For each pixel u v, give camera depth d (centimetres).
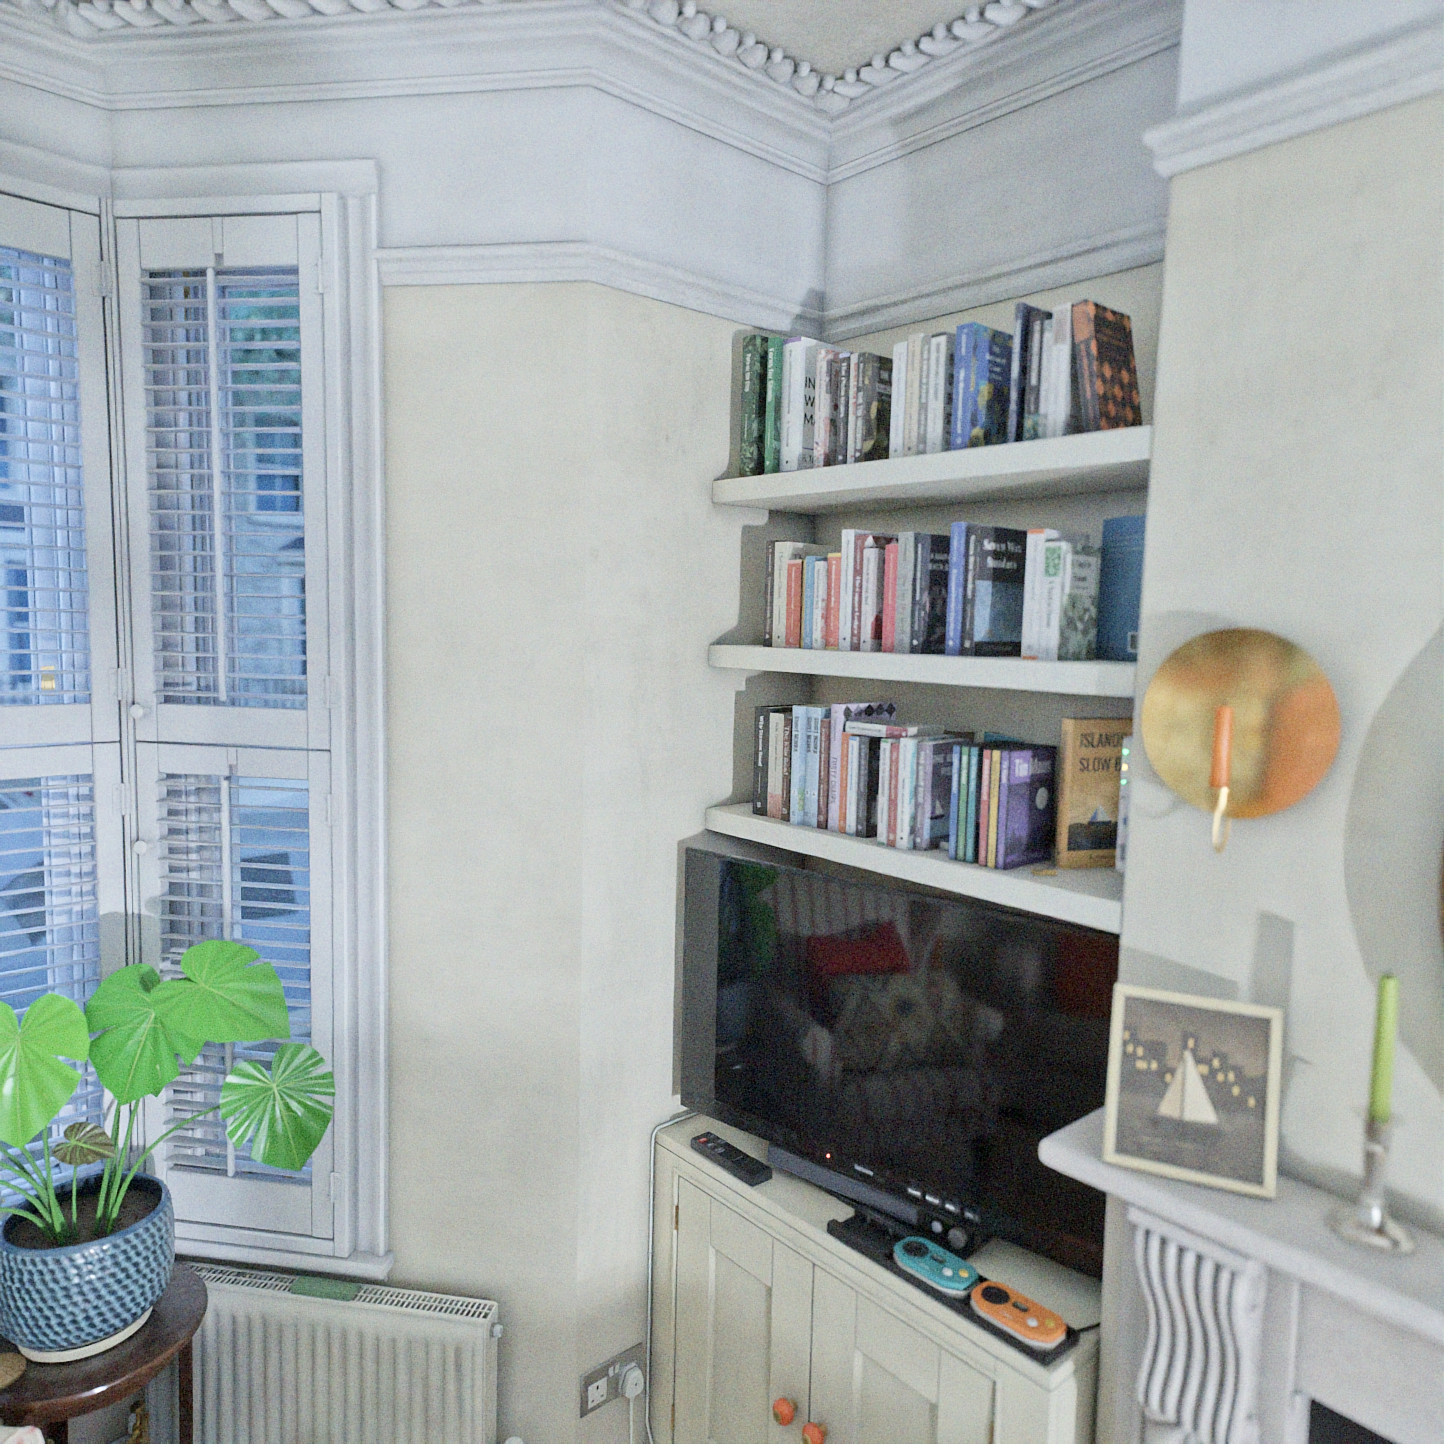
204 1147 211.1
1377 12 121.6
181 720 204.8
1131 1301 143.8
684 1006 210.4
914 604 178.5
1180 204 138.6
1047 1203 164.2
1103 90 177.4
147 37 185.9
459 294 191.4
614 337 191.7
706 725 214.5
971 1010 170.3
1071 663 153.3
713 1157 201.9
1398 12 120.1
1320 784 129.1
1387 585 122.9
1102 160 178.0
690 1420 210.0
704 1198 203.6
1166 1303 133.0
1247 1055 131.1
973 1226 172.6
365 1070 207.7
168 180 197.3
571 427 190.0
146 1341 187.9
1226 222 134.5
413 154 190.5
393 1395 203.8
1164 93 169.9
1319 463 127.6
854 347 219.8
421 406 194.6
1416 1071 123.2
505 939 201.3
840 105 198.8
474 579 195.9
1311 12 126.6
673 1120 217.2
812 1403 184.0
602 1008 203.3
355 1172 209.7
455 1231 208.8
